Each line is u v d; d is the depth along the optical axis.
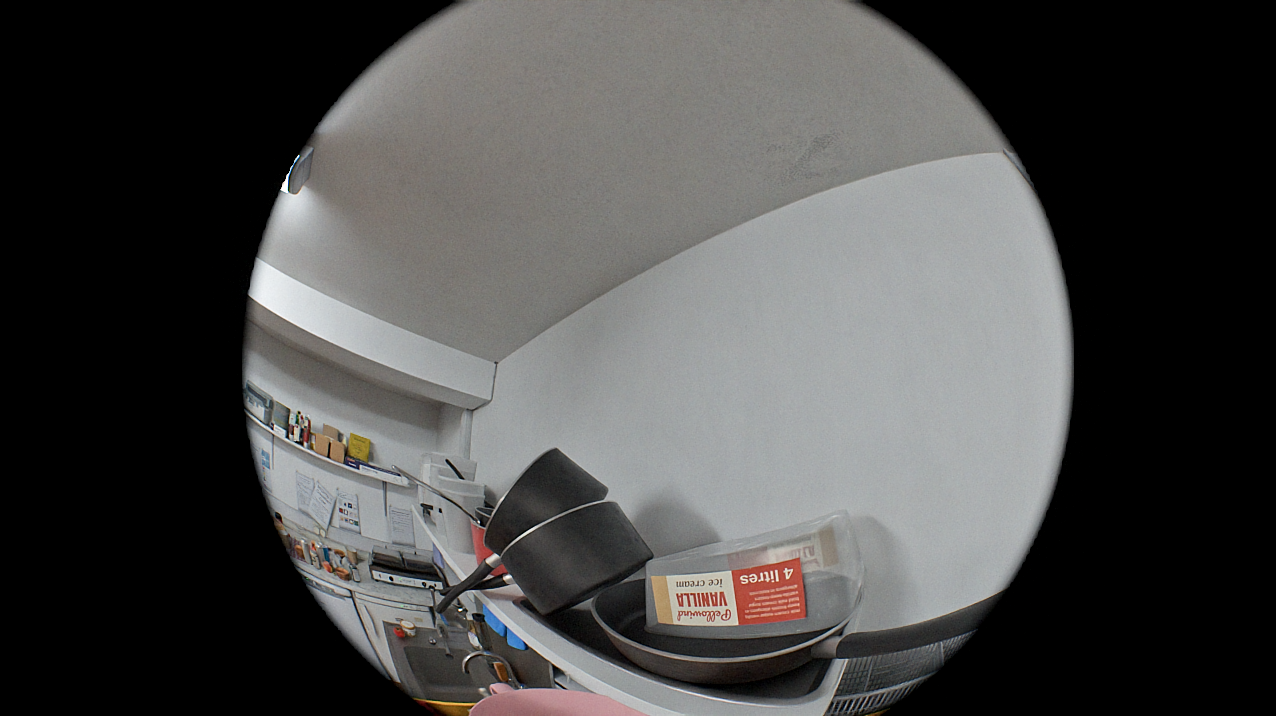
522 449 0.870
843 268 0.418
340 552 0.686
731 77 0.274
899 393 0.319
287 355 0.734
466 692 0.382
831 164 0.400
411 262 0.569
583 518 0.294
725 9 0.149
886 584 0.230
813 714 0.053
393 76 0.110
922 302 0.315
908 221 0.341
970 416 0.227
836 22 0.110
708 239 0.624
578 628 0.251
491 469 1.000
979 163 0.190
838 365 0.393
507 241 0.586
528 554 0.254
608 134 0.381
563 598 0.229
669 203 0.533
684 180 0.480
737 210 0.544
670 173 0.465
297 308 0.405
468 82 0.215
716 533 0.434
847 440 0.355
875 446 0.324
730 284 0.558
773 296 0.494
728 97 0.311
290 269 0.322
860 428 0.347
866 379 0.359
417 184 0.368
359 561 0.814
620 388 0.663
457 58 0.158
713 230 0.600
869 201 0.398
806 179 0.448
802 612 0.151
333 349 0.611
